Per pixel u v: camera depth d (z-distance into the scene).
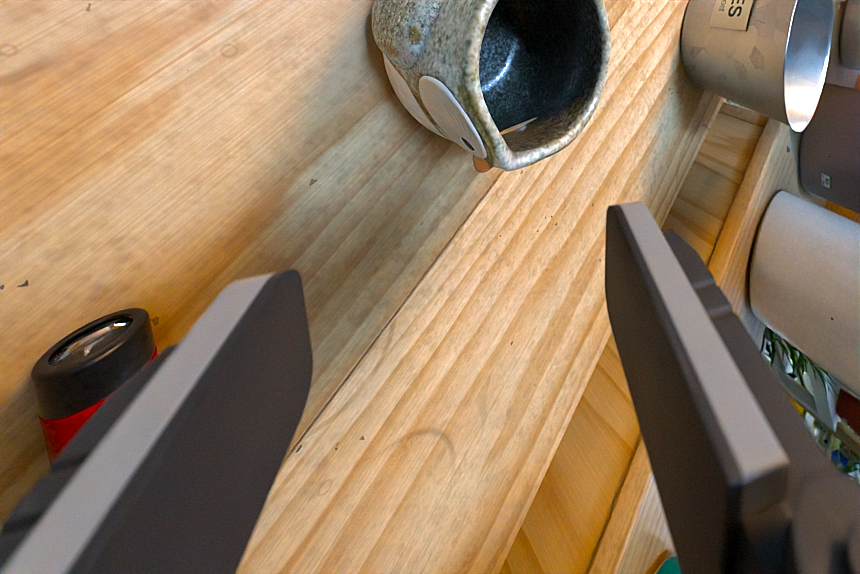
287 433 0.054
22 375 0.122
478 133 0.125
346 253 0.179
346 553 0.197
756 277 0.402
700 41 0.352
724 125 0.491
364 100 0.176
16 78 0.115
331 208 0.173
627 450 0.320
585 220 0.300
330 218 0.173
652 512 0.307
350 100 0.172
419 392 0.215
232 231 0.150
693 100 0.408
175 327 0.143
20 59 0.115
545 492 0.327
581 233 0.298
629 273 0.057
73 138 0.123
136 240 0.134
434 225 0.208
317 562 0.188
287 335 0.054
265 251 0.158
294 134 0.160
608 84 0.302
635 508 0.292
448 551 0.242
